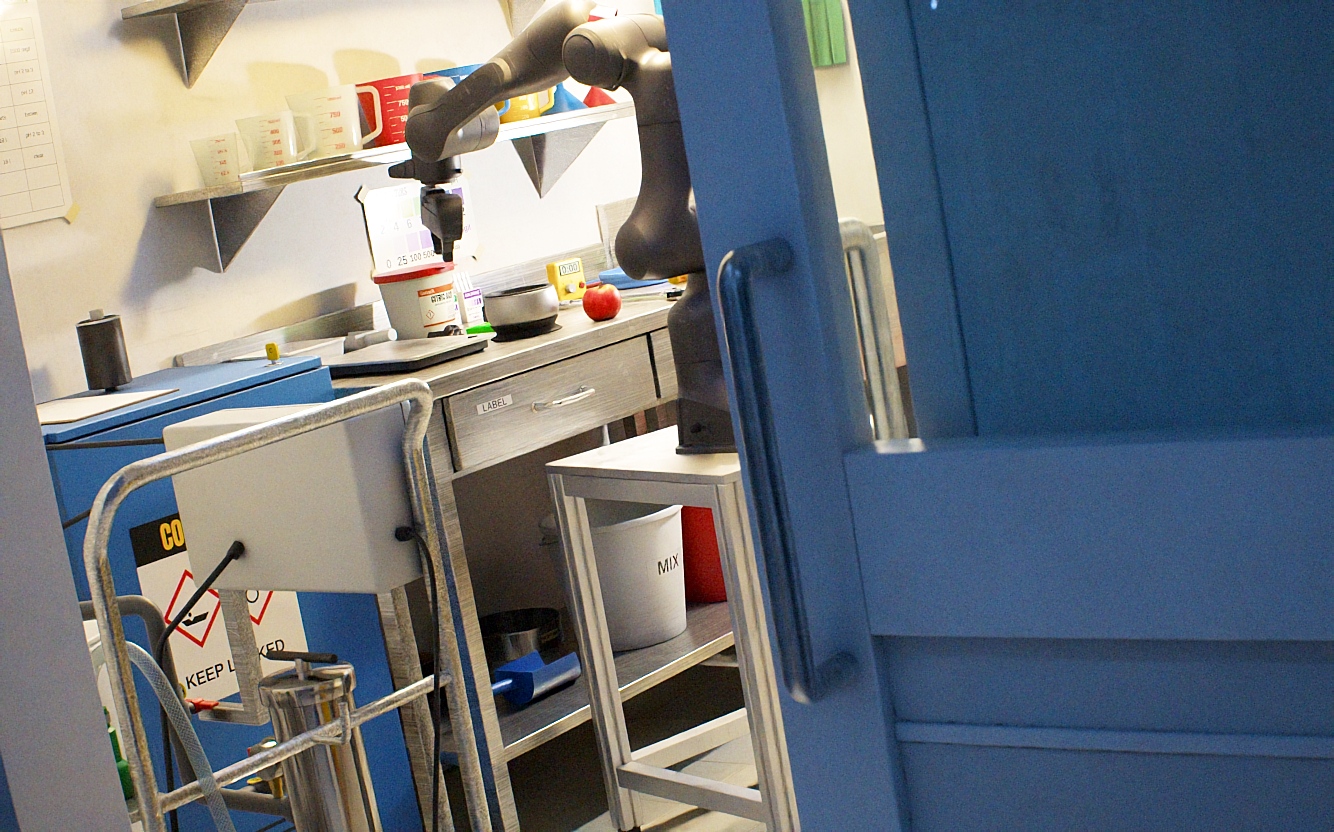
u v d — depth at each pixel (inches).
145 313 147.51
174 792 87.05
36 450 79.85
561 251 182.26
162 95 149.33
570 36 134.94
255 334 154.19
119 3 146.48
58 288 141.71
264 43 157.04
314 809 99.34
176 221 149.99
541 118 166.42
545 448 179.59
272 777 102.85
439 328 159.67
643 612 160.21
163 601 126.91
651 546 159.54
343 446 96.78
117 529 124.52
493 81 140.81
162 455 84.68
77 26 143.56
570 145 177.26
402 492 98.92
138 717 85.23
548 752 168.82
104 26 145.40
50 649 79.87
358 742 100.27
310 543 99.59
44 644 79.66
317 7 161.35
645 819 149.30
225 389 131.56
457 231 148.81
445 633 99.58
